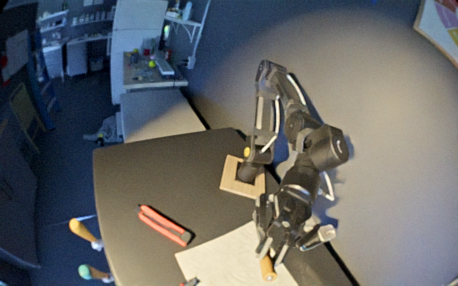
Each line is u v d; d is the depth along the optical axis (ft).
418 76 0.740
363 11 0.934
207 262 1.251
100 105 6.790
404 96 0.948
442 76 0.475
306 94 1.917
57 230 2.668
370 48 1.084
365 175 1.481
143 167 1.696
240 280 1.208
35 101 3.488
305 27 1.606
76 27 5.677
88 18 5.707
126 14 4.209
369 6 0.840
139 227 1.255
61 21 4.176
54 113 5.178
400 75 0.916
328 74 1.601
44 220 2.542
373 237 1.397
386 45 0.918
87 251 2.855
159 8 4.805
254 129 1.669
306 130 1.000
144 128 2.941
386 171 1.262
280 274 1.329
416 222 0.922
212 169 2.014
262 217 0.821
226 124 3.469
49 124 4.307
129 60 4.753
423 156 0.871
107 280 1.061
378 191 1.356
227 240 1.457
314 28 1.518
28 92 2.737
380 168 1.320
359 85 1.340
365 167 1.472
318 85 1.749
